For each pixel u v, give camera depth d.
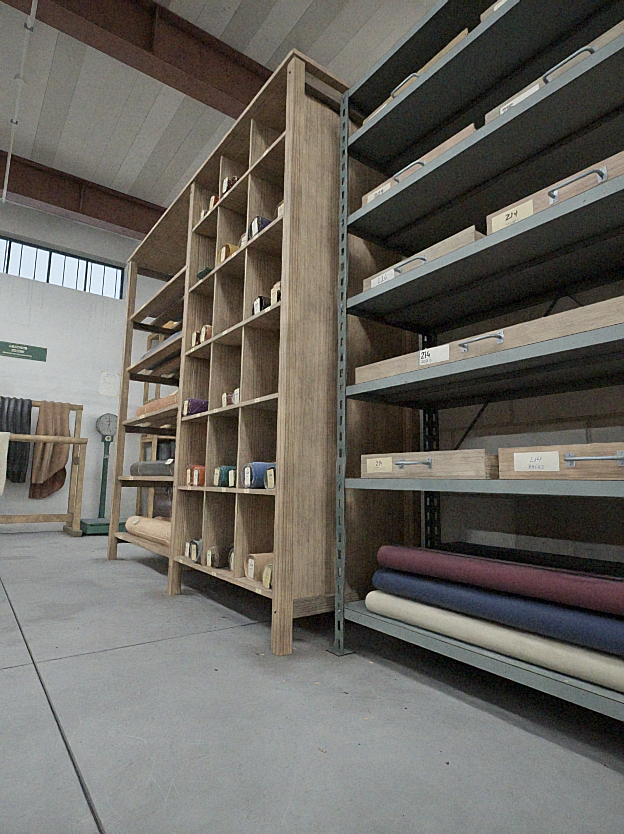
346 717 1.004
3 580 2.266
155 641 1.459
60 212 4.010
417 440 1.773
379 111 1.475
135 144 3.637
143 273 3.184
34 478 4.133
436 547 1.435
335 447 1.594
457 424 1.658
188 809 0.715
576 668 0.885
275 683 1.166
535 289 1.410
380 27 2.669
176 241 2.876
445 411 1.705
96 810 0.712
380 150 1.648
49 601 1.898
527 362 1.146
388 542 1.692
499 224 1.127
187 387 2.168
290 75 1.618
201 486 1.932
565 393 1.368
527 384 1.396
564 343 0.941
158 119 3.380
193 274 2.243
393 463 1.338
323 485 1.549
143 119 3.383
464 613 1.136
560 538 1.341
